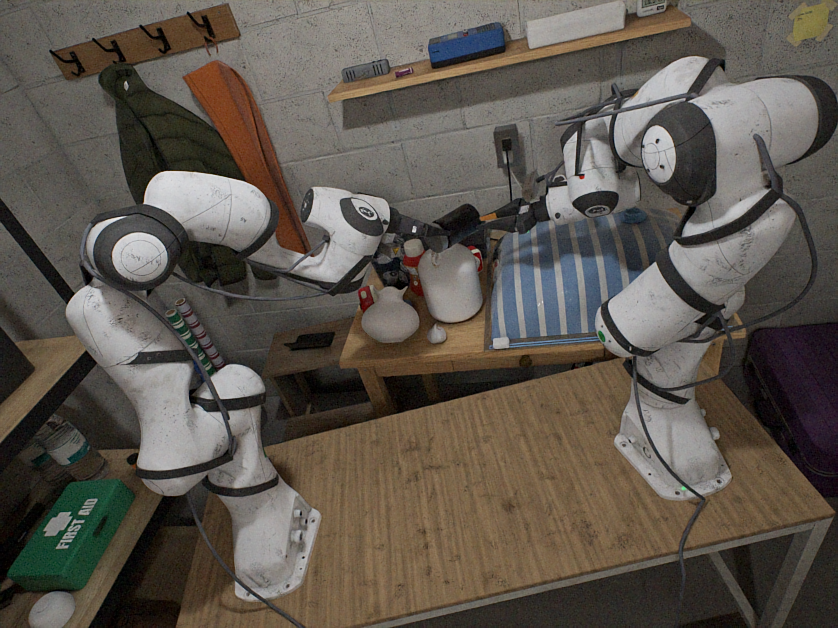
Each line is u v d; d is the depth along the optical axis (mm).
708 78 634
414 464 1143
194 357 809
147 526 1357
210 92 1508
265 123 1642
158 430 804
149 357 771
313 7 1417
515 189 1672
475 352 1315
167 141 1642
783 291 1778
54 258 1728
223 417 859
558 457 1073
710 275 676
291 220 1793
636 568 905
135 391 787
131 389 786
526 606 1511
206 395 883
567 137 1001
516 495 1027
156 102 1585
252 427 928
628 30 1201
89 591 1240
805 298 1789
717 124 568
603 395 1173
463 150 1614
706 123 566
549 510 987
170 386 800
